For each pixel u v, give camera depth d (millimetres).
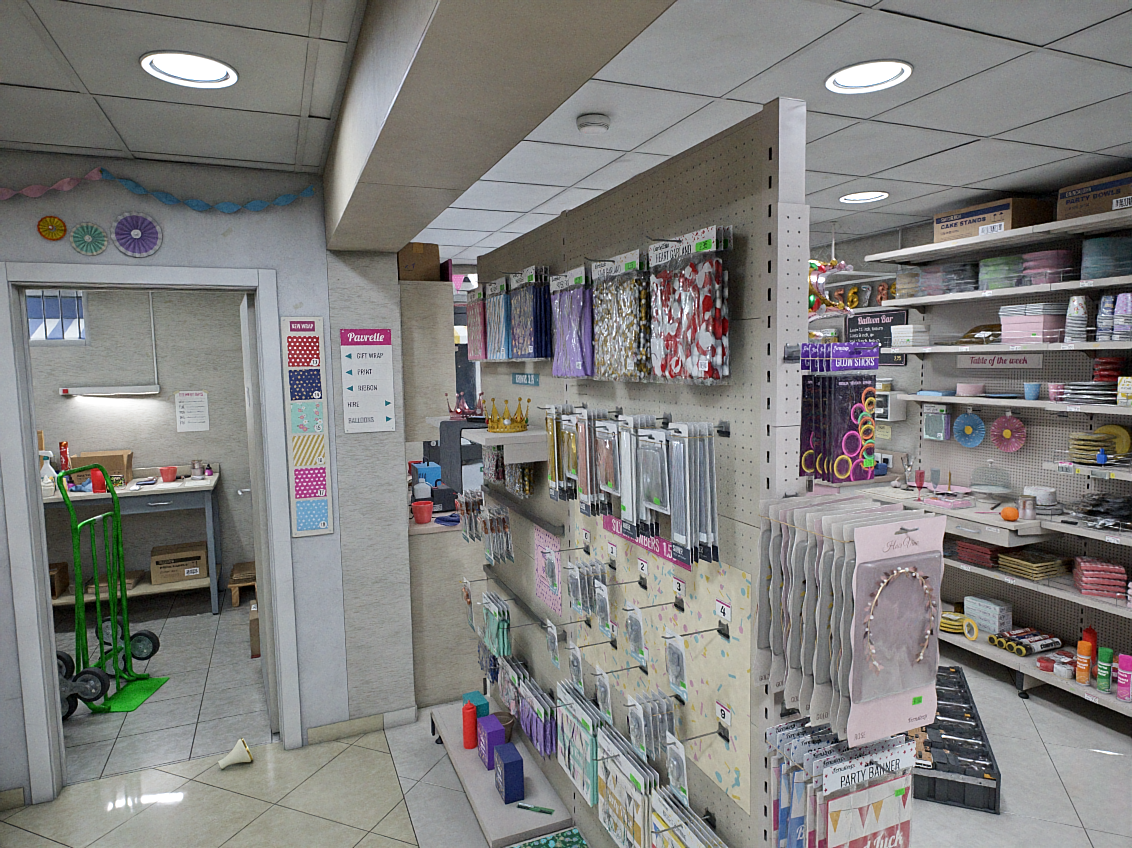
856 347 1143
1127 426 3354
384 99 1416
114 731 3296
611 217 1857
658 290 1501
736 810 1468
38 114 2222
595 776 1993
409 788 2813
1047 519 3434
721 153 1398
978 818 2568
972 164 3026
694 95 2157
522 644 2757
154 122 2321
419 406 3347
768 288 1288
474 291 2867
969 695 3164
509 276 2669
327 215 2861
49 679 2785
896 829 1190
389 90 1356
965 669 3772
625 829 1787
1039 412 3737
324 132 2456
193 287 2860
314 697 3146
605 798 1893
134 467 5065
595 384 2004
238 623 4643
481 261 3008
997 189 3515
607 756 1884
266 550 3168
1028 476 3881
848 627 1082
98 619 3552
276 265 2952
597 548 2048
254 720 3373
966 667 3796
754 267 1321
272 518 3010
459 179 1889
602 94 2143
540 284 2368
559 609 2360
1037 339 3422
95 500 4497
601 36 1065
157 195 2743
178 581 4858
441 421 2704
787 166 1253
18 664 2709
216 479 4982
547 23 1020
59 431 4875
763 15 1663
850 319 4995
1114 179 2970
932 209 3966
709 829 1503
